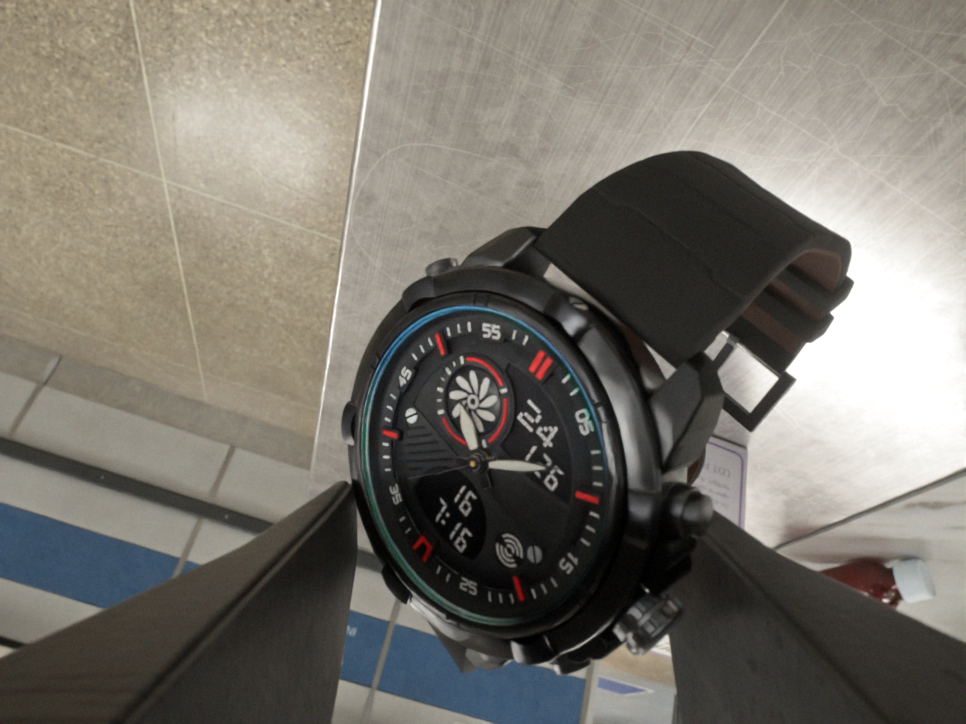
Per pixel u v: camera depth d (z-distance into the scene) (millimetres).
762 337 126
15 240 2266
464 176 325
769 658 66
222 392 2899
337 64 1403
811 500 513
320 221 1828
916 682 53
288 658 78
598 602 79
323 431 616
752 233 83
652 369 83
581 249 86
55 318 2685
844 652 57
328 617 92
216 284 2205
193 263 2135
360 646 2716
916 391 379
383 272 401
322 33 1350
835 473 473
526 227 90
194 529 2763
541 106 283
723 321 78
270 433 3044
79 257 2262
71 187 1954
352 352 487
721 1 232
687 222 85
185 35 1427
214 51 1445
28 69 1607
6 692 51
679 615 79
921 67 234
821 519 536
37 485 2698
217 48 1437
